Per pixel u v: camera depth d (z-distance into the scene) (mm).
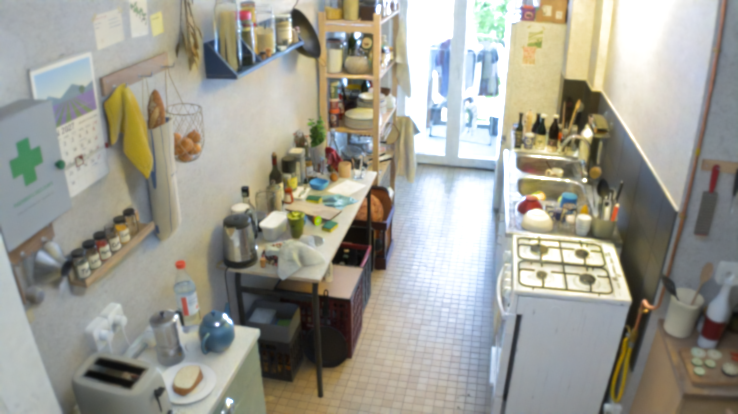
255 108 2955
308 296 2679
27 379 1230
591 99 3588
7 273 1157
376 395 2954
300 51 3224
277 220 2909
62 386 1613
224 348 1939
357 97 4401
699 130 1830
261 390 2184
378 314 3607
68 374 1642
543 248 2631
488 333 3430
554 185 3426
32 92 1403
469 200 5154
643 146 2506
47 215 1373
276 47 2828
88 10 1590
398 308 3667
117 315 1833
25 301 1406
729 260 1994
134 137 1753
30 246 1437
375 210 4046
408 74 4536
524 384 2538
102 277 1802
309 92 3826
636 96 2684
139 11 1850
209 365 1890
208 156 2490
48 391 1305
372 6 3679
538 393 2544
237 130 2764
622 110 2968
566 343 2402
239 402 1968
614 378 2411
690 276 2055
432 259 4222
